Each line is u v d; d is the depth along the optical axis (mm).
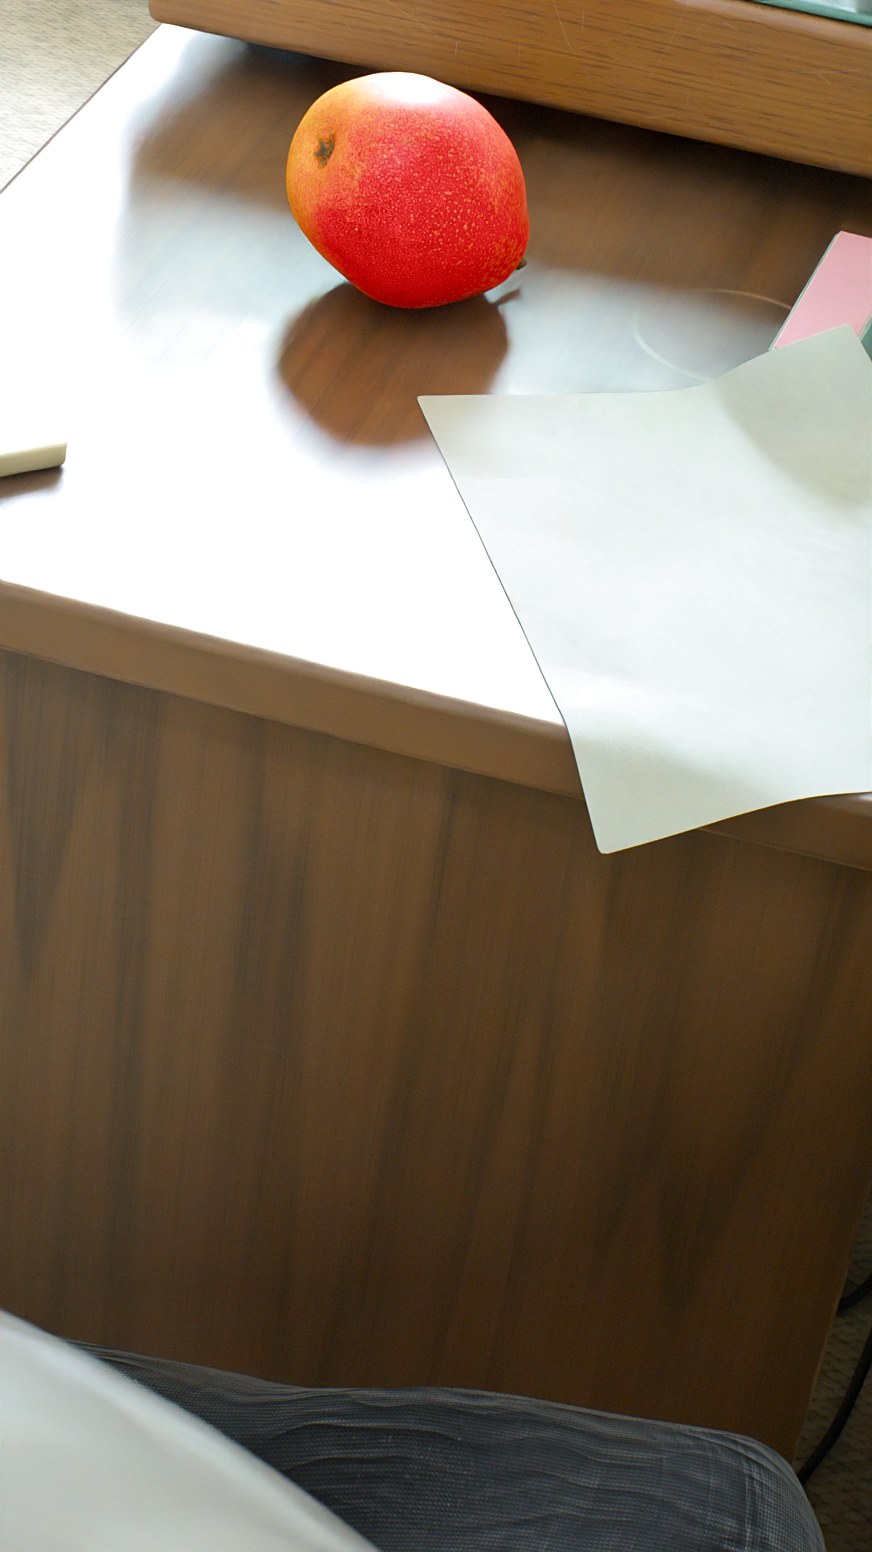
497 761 900
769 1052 926
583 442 1027
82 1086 1010
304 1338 1025
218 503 978
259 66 1255
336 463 1004
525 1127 963
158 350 1056
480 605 942
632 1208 964
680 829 873
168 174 1167
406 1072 969
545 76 1197
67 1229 1037
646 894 917
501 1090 960
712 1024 928
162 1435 201
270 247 1125
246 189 1162
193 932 972
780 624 945
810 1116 931
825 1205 942
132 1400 207
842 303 1072
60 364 1042
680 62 1179
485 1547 768
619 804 880
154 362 1049
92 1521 182
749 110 1178
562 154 1211
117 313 1075
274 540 963
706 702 907
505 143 1078
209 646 915
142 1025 992
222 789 948
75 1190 1029
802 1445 1473
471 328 1087
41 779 966
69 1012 999
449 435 1024
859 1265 1586
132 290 1089
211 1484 197
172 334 1066
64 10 2861
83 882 977
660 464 1019
